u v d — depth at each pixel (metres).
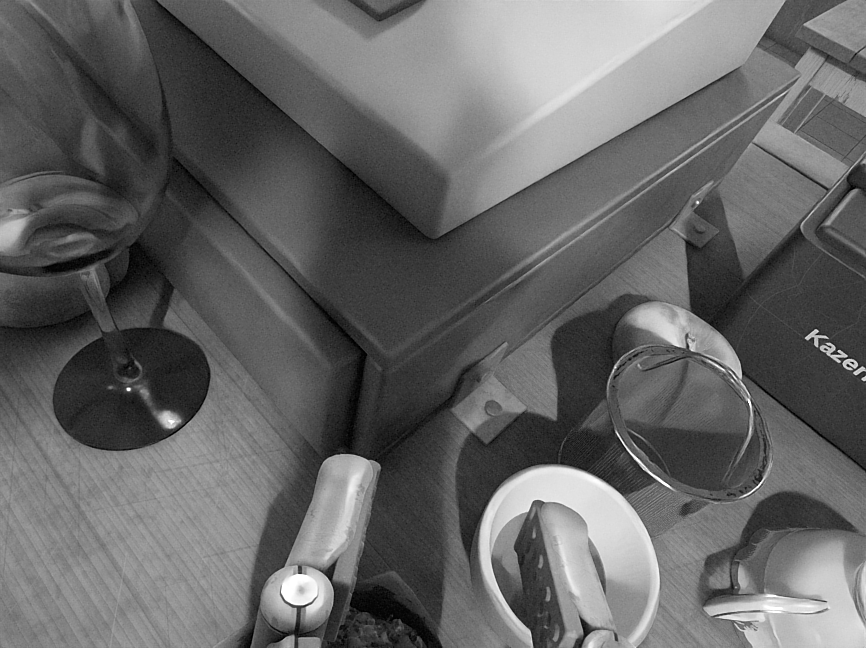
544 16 0.252
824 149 2.610
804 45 3.229
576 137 0.263
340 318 0.204
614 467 0.249
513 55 0.237
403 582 0.183
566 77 0.232
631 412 0.314
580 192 0.271
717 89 0.372
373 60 0.231
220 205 0.238
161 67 0.264
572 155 0.275
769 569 0.271
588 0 0.260
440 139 0.211
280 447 0.278
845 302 0.298
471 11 0.251
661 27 0.254
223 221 0.232
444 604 0.250
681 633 0.263
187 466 0.263
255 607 0.235
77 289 0.278
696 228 0.450
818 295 0.306
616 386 0.251
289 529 0.256
